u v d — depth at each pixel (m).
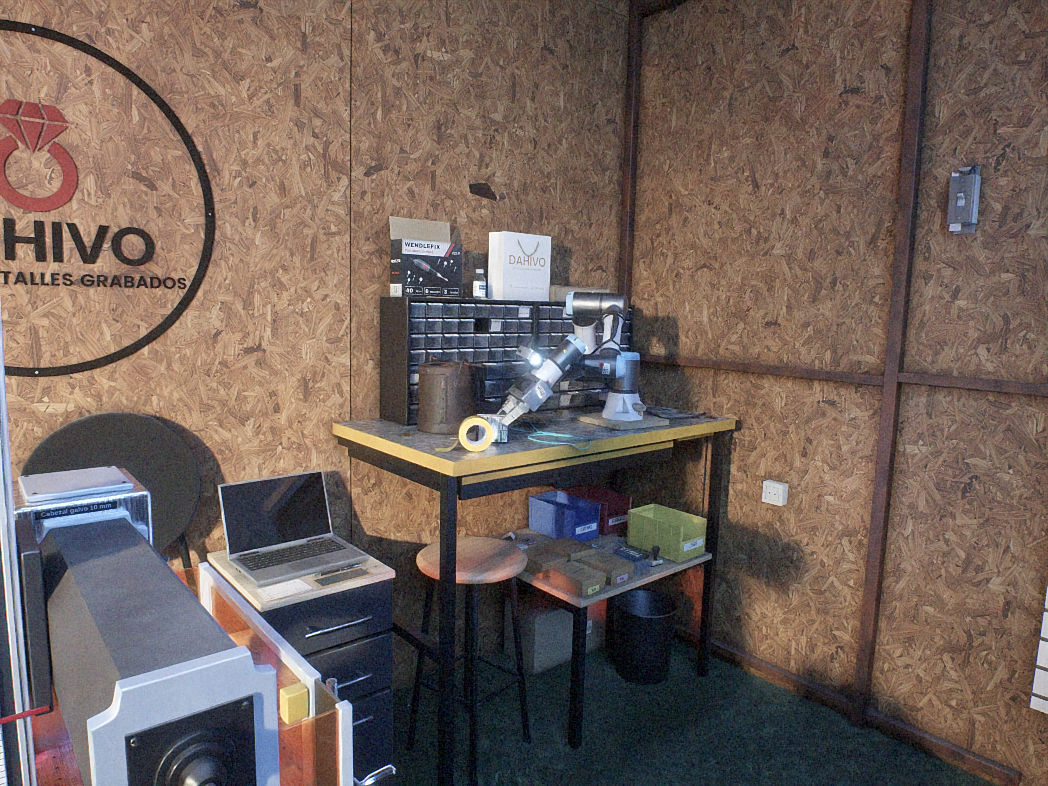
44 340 1.560
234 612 1.711
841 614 2.217
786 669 2.376
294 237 1.918
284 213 1.892
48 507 0.609
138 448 1.658
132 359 1.685
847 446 2.173
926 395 1.987
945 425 1.953
